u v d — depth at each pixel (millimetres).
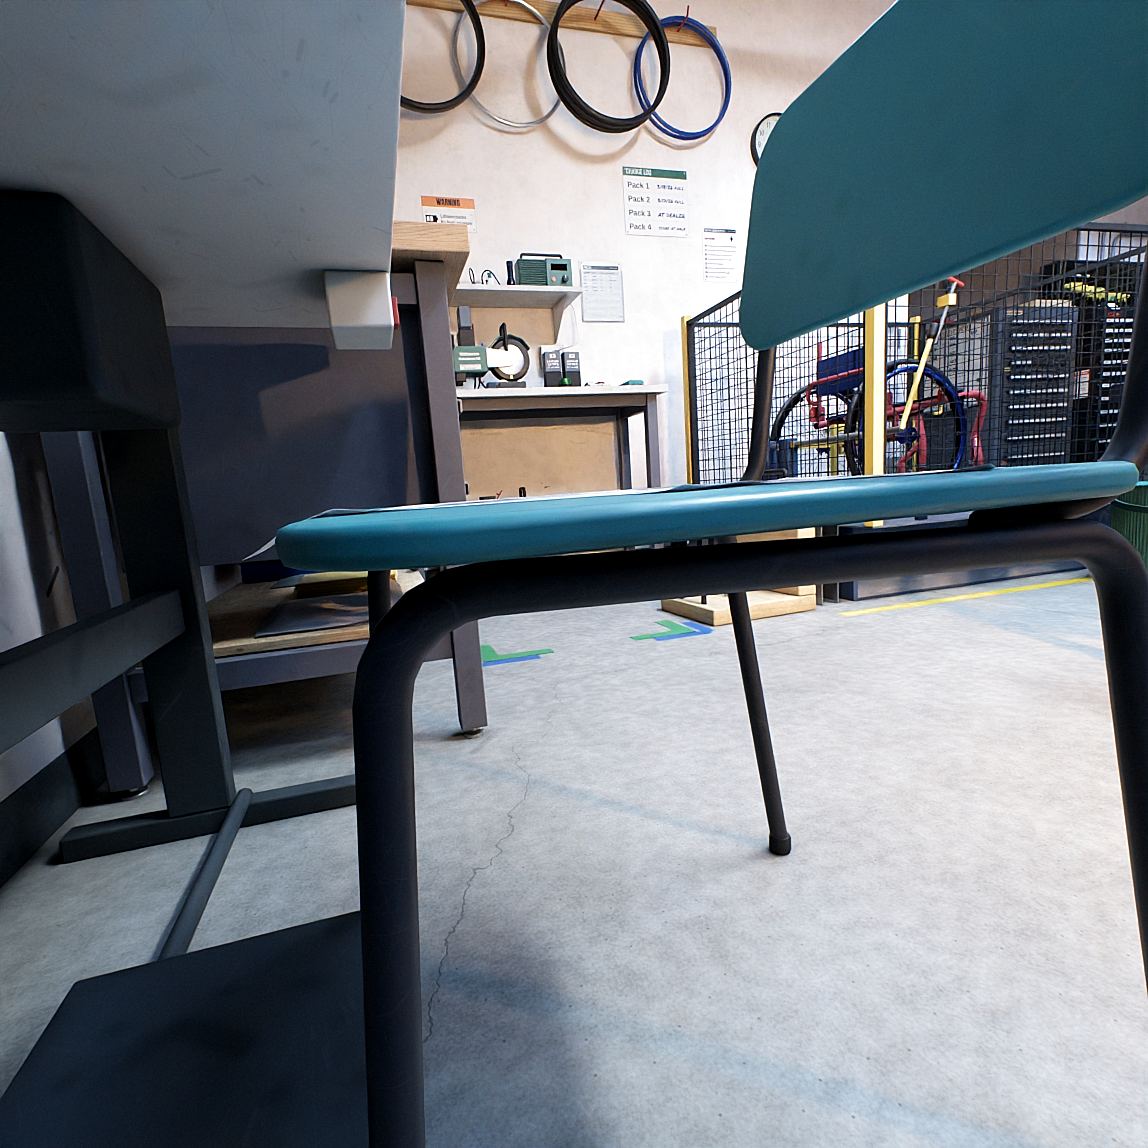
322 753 1187
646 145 3258
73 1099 434
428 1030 555
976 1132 443
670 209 3332
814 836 806
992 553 288
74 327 529
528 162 3099
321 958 547
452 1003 582
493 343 2854
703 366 3503
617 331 3335
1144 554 2086
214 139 460
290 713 1431
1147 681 326
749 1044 520
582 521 213
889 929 637
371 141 474
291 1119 407
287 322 918
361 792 219
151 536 850
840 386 2730
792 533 2073
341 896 752
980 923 638
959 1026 525
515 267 3013
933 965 589
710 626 1984
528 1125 467
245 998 509
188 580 870
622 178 3243
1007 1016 532
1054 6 367
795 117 590
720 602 2077
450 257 1072
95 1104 429
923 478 265
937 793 891
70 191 520
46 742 967
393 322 750
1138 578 316
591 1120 468
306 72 395
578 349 3287
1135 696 330
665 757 1065
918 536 279
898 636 1718
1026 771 937
